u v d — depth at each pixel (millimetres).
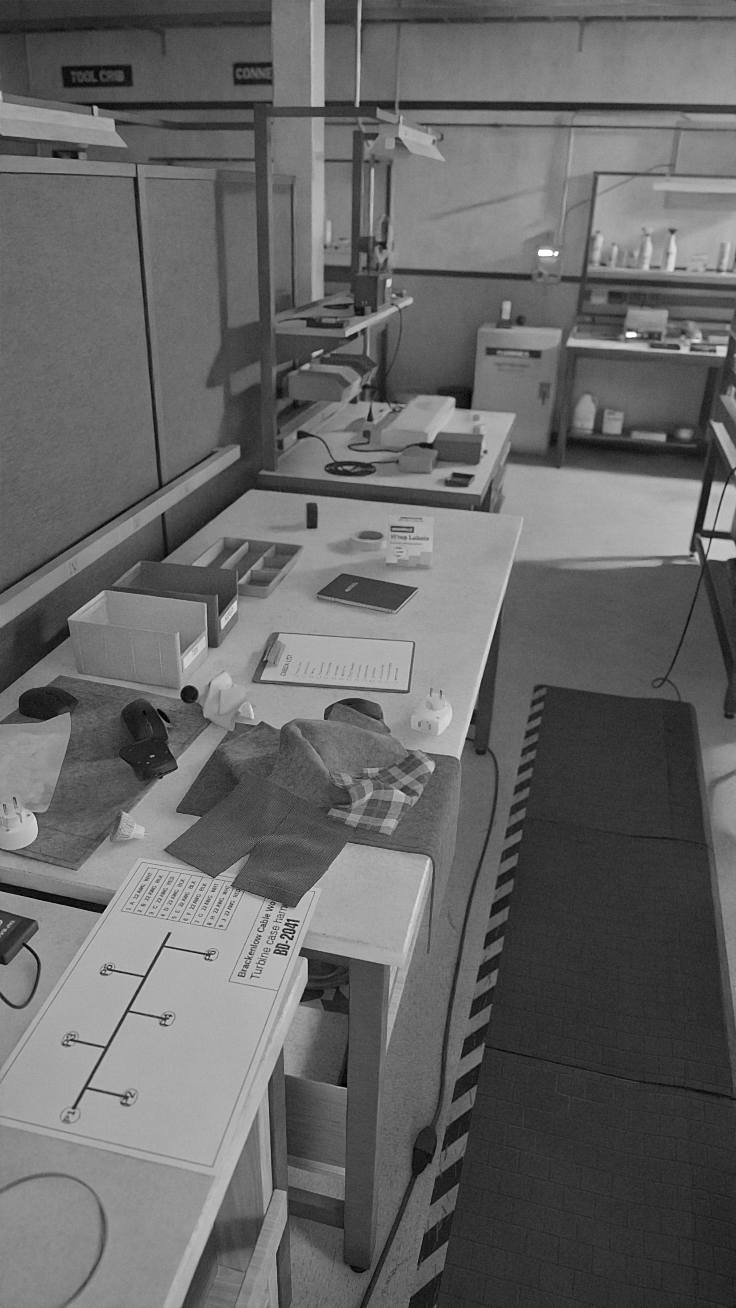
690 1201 1690
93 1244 819
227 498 2927
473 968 2231
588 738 3183
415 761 1494
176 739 1578
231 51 6270
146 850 1318
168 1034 1030
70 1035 1024
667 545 4990
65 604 2041
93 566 2142
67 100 6691
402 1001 2134
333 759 1474
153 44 6371
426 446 3140
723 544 5027
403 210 6473
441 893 1486
